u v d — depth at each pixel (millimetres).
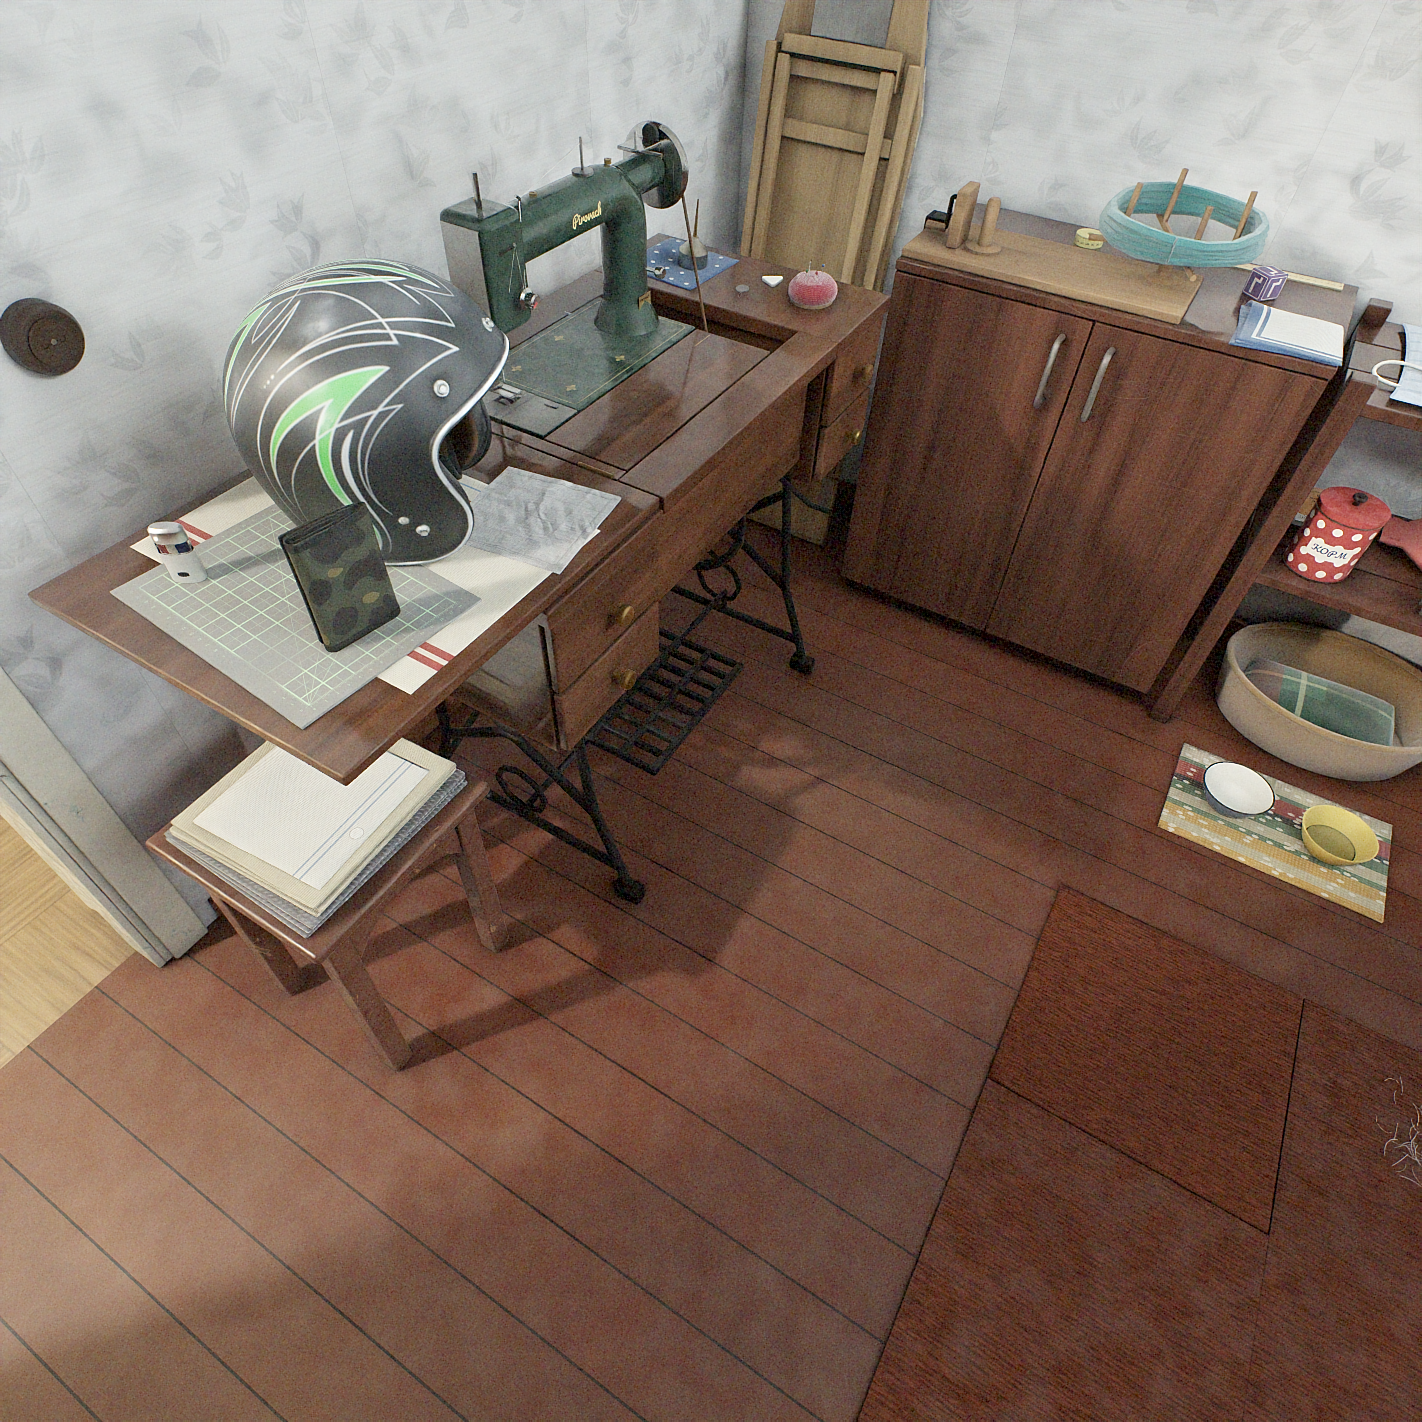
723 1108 1321
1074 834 1671
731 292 1435
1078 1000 1446
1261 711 1767
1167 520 1588
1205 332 1388
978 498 1753
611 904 1542
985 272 1499
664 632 1814
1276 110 1454
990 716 1866
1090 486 1621
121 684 1176
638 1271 1180
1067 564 1743
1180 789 1744
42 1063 1336
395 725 802
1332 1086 1367
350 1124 1291
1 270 885
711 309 1407
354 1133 1283
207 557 946
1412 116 1379
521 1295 1158
